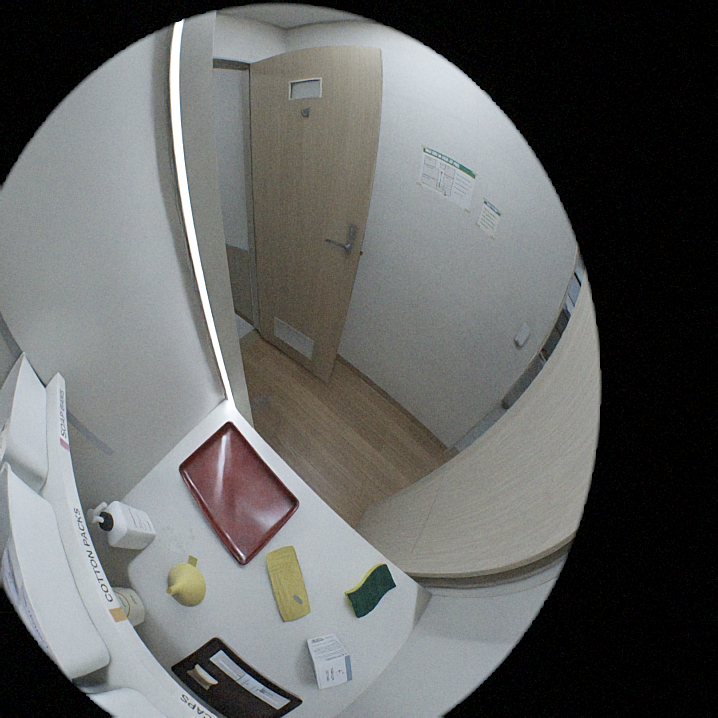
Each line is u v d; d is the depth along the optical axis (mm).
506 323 565
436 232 687
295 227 1029
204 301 345
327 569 347
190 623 264
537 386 171
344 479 1265
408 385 1355
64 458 123
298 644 252
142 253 221
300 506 425
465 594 167
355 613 268
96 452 292
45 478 98
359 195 688
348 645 238
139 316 269
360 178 629
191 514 406
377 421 1489
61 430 138
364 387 1660
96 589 67
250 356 1833
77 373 211
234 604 303
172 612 271
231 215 1350
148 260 235
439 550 291
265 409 1550
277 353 1853
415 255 858
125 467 377
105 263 182
